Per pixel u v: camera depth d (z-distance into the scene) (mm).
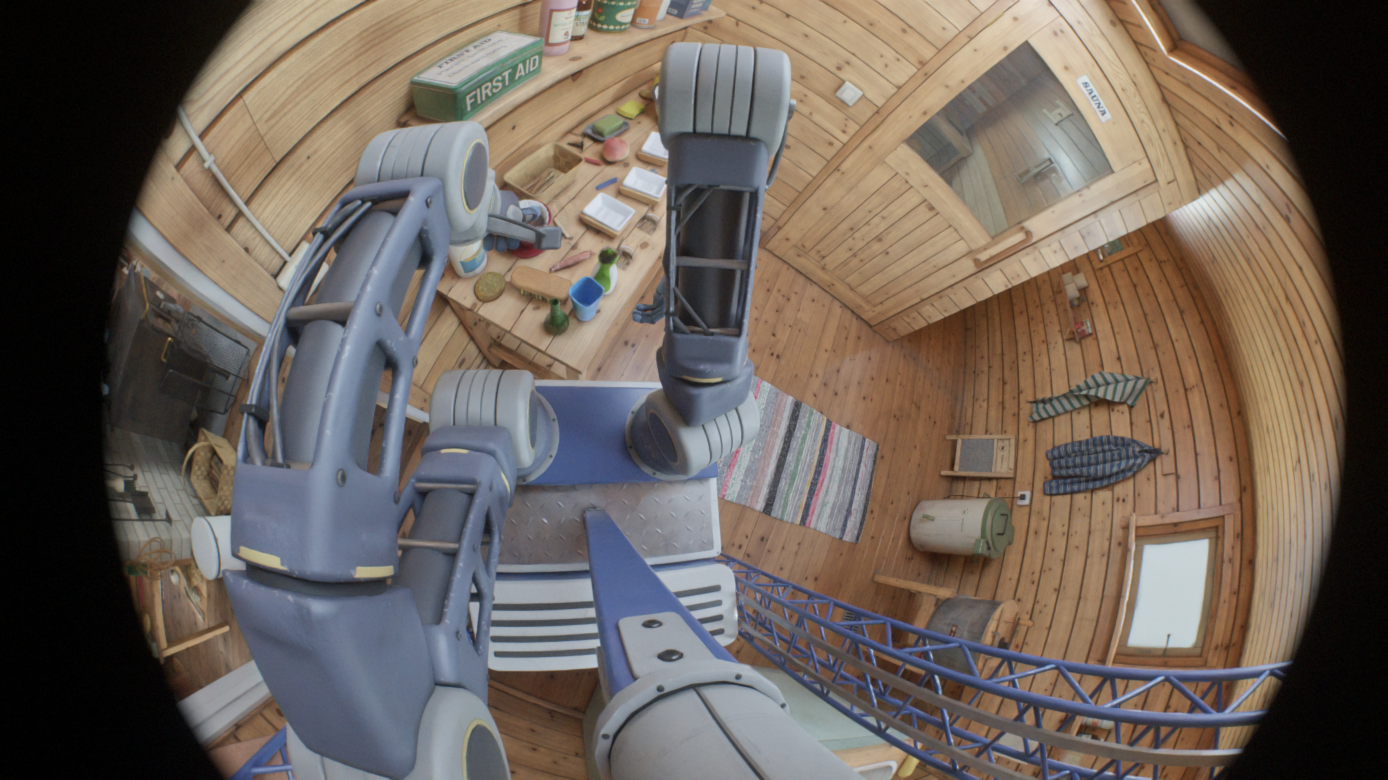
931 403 2301
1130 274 1219
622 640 89
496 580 440
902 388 2189
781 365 1828
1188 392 741
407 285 119
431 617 129
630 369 1516
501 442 283
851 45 765
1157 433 910
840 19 681
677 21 573
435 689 90
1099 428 1306
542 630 430
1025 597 1326
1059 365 1724
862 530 1836
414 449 1081
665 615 109
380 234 96
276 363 57
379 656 59
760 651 484
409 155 103
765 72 169
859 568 1787
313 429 66
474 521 196
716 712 52
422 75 233
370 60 142
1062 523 1332
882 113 972
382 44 138
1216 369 553
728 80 172
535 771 619
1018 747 779
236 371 585
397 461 107
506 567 479
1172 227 743
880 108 957
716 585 551
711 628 533
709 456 419
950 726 213
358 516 73
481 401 313
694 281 299
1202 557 442
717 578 556
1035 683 962
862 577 1784
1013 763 729
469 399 306
